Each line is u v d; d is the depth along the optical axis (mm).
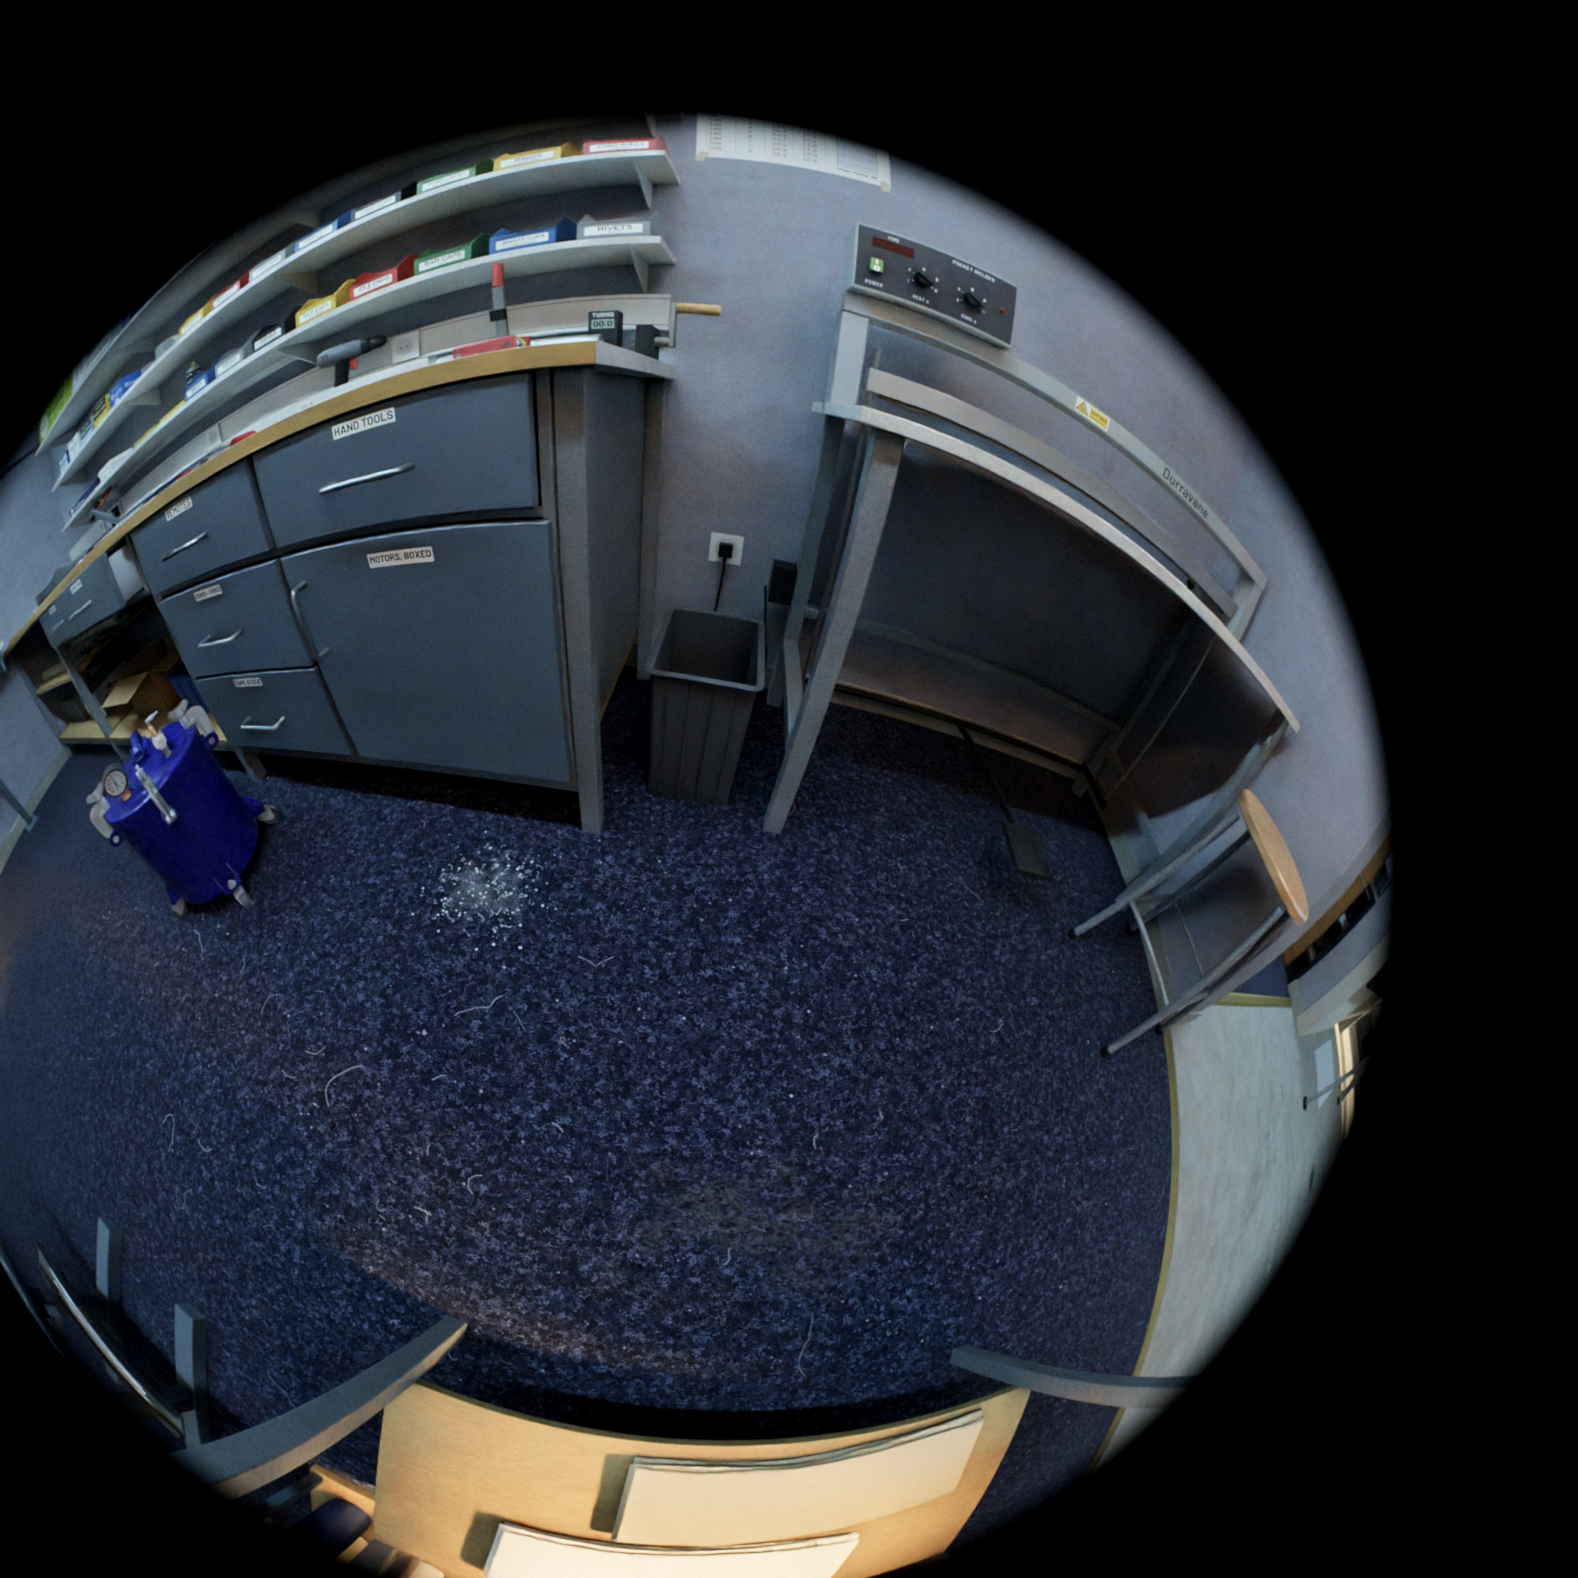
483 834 1046
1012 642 1018
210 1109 639
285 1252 514
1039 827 1133
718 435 814
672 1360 487
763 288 457
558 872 996
